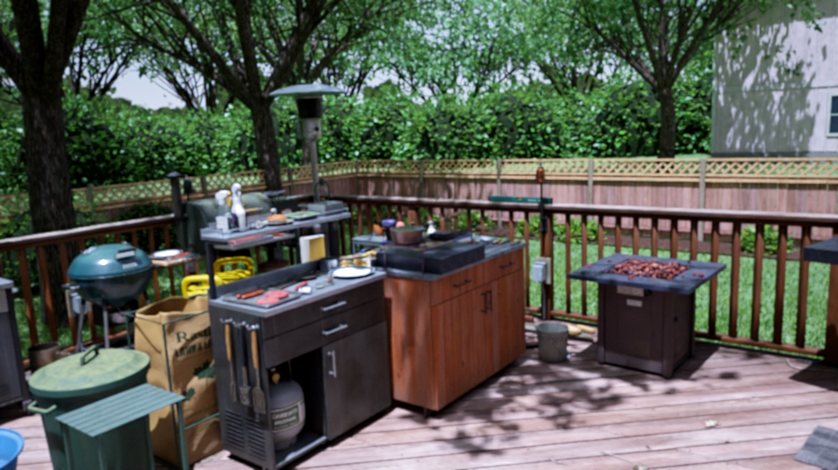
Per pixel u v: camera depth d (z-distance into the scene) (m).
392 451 3.409
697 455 3.233
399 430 3.653
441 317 3.670
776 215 4.313
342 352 3.475
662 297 4.119
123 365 2.907
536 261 5.445
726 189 11.285
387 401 3.822
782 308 4.422
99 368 2.861
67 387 2.735
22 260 4.762
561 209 5.249
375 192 16.236
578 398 3.952
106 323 4.533
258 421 3.161
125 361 2.948
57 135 7.893
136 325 3.344
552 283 5.497
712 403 3.805
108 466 2.860
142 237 11.275
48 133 7.807
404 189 15.657
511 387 4.162
